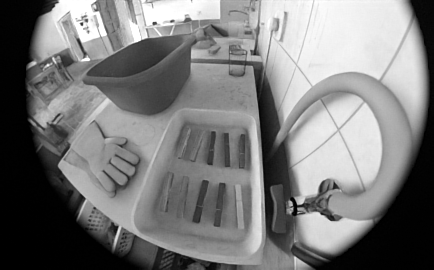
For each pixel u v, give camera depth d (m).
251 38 0.900
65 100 1.361
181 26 2.417
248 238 0.098
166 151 0.197
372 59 0.060
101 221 0.327
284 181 0.190
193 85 0.411
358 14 0.067
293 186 0.154
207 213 0.133
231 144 0.239
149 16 2.277
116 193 0.130
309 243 0.064
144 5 2.104
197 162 0.205
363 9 0.060
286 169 0.196
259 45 0.674
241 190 0.164
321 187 0.087
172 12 2.218
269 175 0.282
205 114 0.261
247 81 0.432
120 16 2.237
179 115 0.257
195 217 0.119
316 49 0.146
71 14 2.015
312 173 0.119
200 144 0.230
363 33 0.066
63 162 0.128
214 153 0.222
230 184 0.173
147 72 0.197
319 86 0.092
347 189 0.060
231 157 0.215
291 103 0.227
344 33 0.090
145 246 0.329
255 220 0.111
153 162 0.158
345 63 0.092
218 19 2.266
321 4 0.120
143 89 0.224
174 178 0.175
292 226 0.111
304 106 0.124
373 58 0.058
